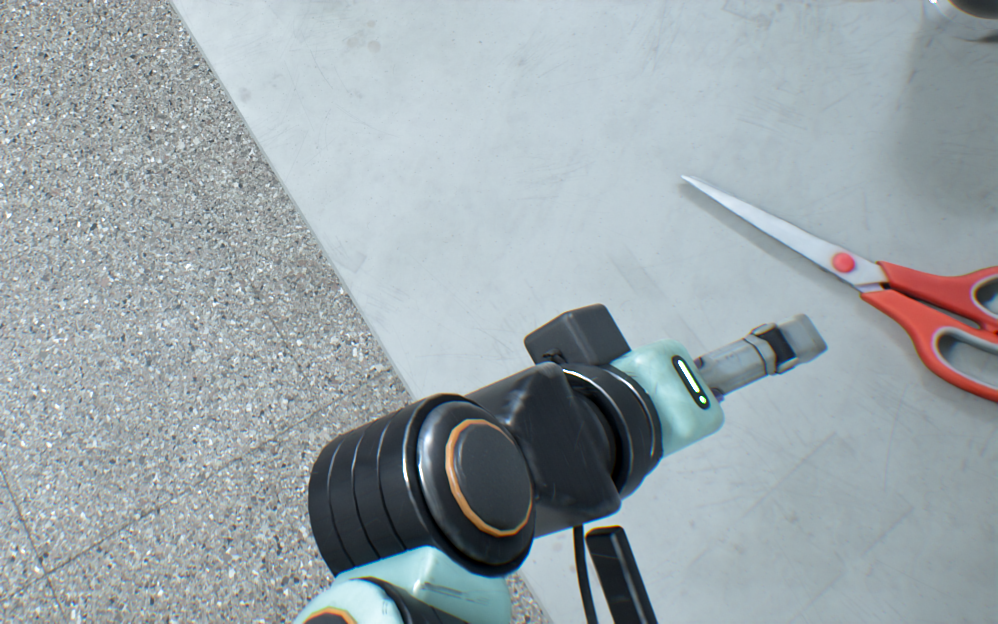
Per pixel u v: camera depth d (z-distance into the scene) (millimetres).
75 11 1710
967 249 619
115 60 1666
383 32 734
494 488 286
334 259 685
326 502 302
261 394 1446
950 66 657
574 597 594
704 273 641
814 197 645
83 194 1596
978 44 659
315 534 303
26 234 1591
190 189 1568
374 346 1441
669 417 362
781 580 579
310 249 1504
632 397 355
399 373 654
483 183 684
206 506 1409
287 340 1465
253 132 725
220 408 1450
